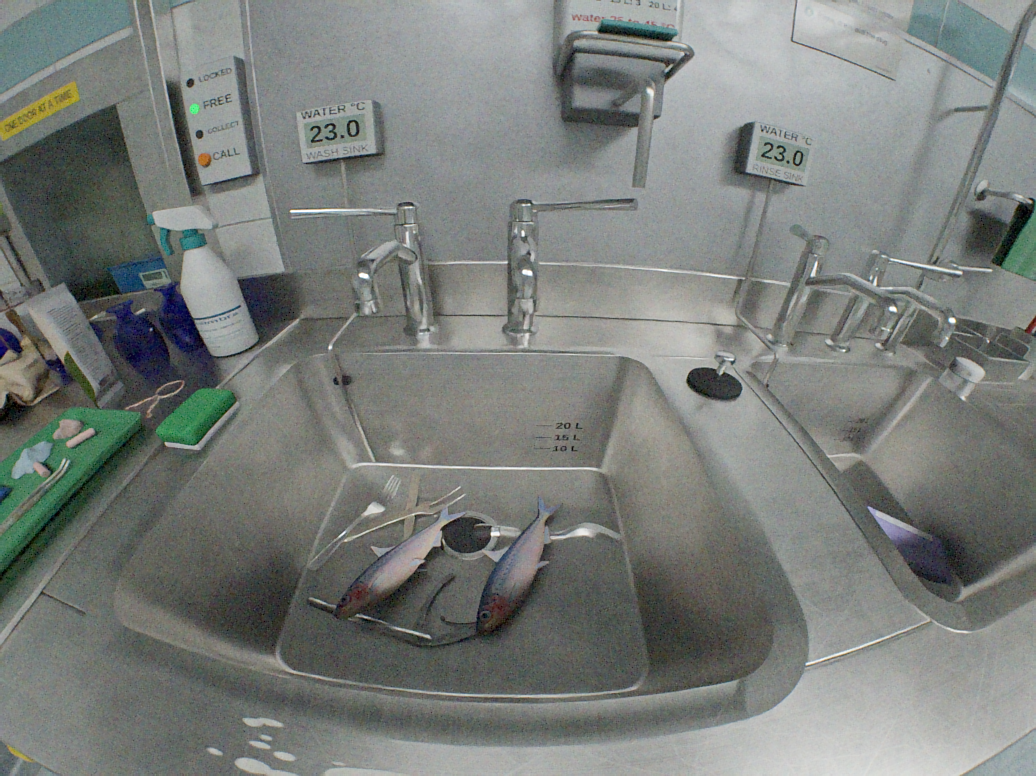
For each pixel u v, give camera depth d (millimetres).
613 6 209
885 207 400
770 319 546
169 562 205
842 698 112
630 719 124
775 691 125
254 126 344
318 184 417
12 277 428
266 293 513
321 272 495
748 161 365
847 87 286
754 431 322
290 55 284
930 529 404
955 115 266
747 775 90
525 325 485
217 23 231
